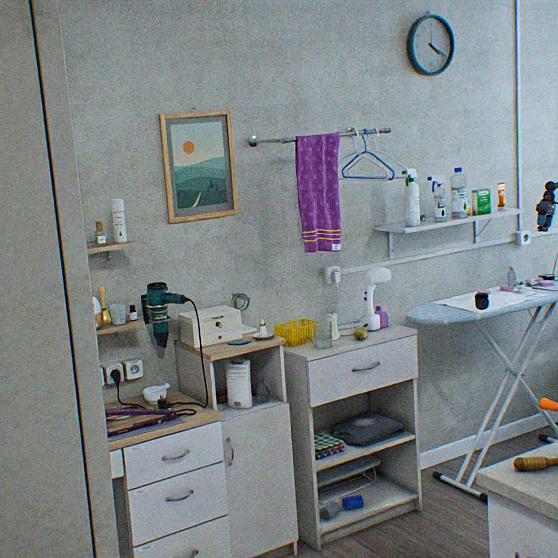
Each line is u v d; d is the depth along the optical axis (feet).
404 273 14.274
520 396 16.091
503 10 14.759
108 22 11.159
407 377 12.881
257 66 12.377
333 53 13.039
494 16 14.667
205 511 11.010
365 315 12.986
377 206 13.816
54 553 2.006
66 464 1.996
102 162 11.319
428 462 14.987
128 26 11.304
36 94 1.866
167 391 12.027
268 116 12.565
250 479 11.713
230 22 12.074
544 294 13.921
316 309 13.410
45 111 1.891
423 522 13.036
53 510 1.993
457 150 14.581
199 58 11.885
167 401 11.594
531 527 7.140
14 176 1.861
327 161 12.095
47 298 1.928
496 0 14.648
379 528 12.946
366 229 13.752
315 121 13.006
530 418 16.251
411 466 13.395
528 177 15.548
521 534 7.252
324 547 12.506
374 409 14.003
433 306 13.707
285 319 13.124
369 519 13.007
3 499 1.929
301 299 13.239
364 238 13.751
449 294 14.862
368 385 12.500
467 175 14.766
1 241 1.861
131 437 10.359
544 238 15.950
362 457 13.993
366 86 13.433
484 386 15.564
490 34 14.668
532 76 15.304
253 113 12.428
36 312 1.919
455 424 15.286
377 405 13.915
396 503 13.143
